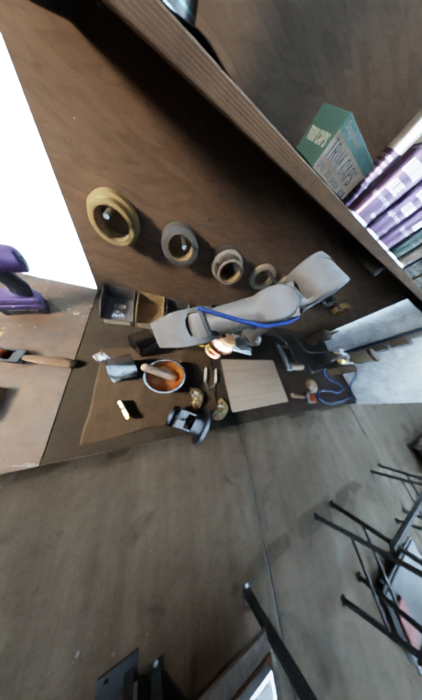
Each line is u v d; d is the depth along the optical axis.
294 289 0.208
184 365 0.629
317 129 0.247
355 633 1.143
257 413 0.680
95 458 0.980
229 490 1.226
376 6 0.205
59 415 0.399
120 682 0.677
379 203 0.286
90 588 0.756
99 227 0.361
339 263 0.617
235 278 0.528
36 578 0.709
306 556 1.243
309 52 0.229
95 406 0.439
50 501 0.826
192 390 0.580
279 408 0.753
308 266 0.201
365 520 1.662
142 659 0.728
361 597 1.278
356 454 2.115
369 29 0.218
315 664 0.974
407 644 0.952
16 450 0.342
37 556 0.735
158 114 0.264
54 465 0.892
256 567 1.073
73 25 0.198
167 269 0.559
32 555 0.731
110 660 0.694
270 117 0.278
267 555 1.133
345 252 0.570
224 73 0.146
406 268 0.482
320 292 0.204
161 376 0.502
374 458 2.249
